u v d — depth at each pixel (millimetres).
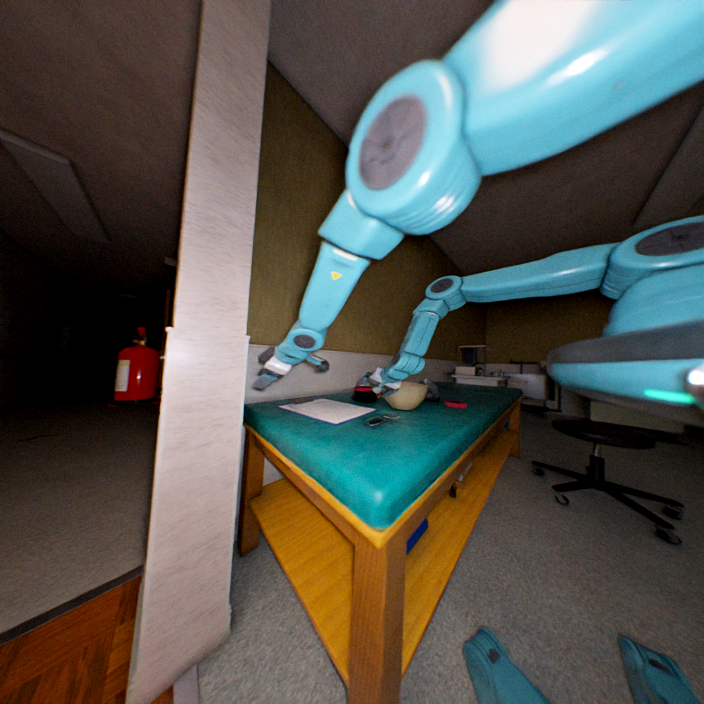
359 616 288
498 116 110
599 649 481
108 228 1968
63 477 1090
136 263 2693
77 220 1791
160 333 6451
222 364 470
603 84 94
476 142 128
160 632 398
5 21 755
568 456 1539
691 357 118
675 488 1157
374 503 250
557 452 1606
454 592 593
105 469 1178
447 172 137
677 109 950
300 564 479
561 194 1433
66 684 407
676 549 759
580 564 690
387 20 728
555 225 1744
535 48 93
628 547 762
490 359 3604
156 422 2049
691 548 765
